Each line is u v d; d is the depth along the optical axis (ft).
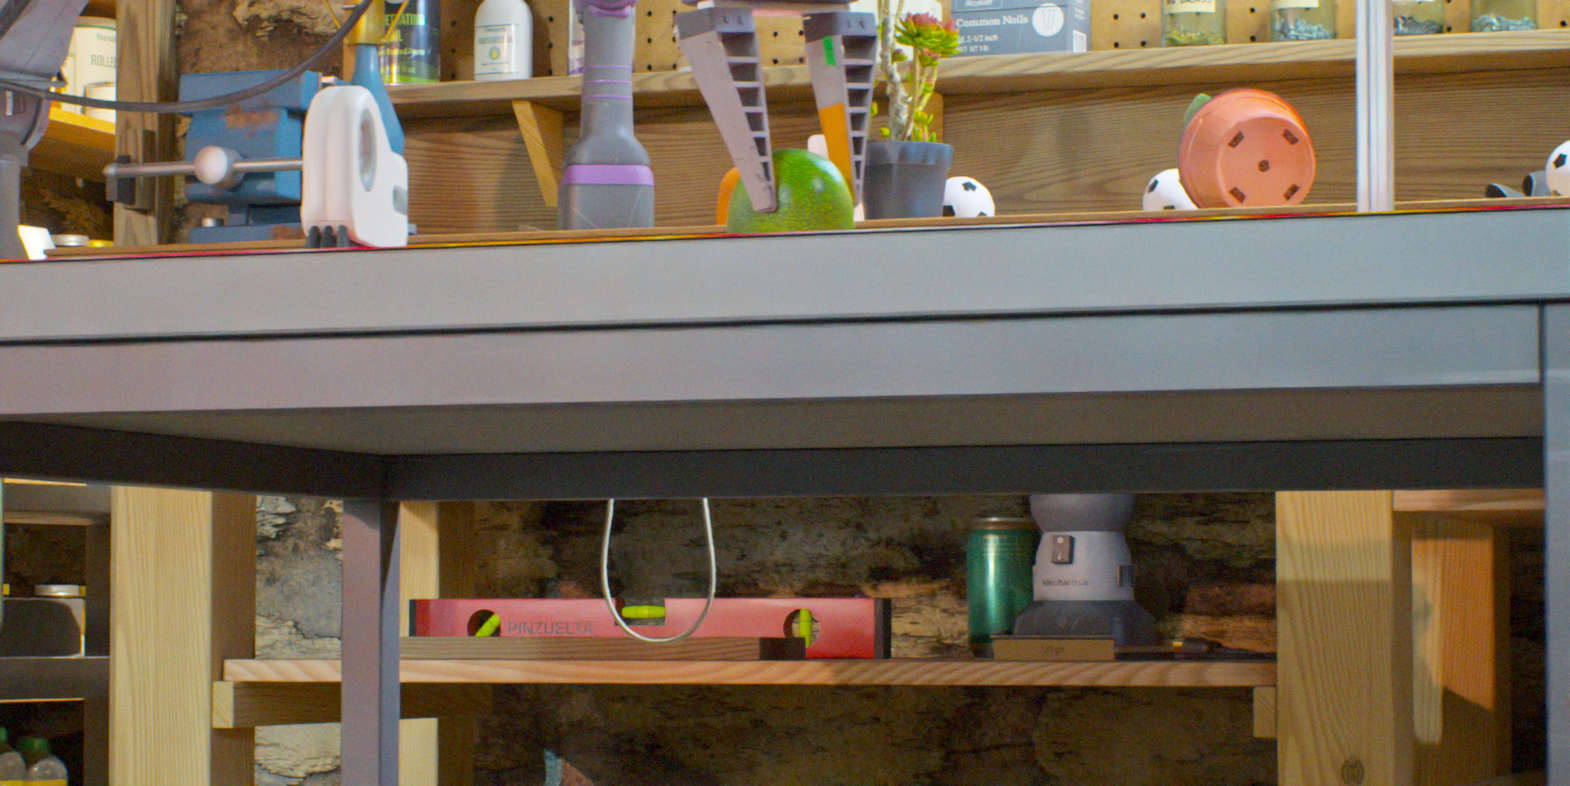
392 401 5.619
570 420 7.995
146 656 11.372
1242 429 8.340
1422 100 12.125
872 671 10.741
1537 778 11.546
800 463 9.186
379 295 5.599
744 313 5.413
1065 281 5.263
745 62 6.623
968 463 9.050
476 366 5.579
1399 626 10.323
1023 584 11.969
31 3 7.444
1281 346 5.194
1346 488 8.758
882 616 11.570
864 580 12.863
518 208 13.066
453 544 12.889
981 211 11.197
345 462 9.362
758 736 12.910
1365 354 5.156
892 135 10.897
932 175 10.831
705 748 12.988
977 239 5.307
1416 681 11.746
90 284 5.755
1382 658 10.234
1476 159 12.062
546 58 13.051
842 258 5.369
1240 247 5.186
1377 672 10.236
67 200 25.903
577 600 11.912
